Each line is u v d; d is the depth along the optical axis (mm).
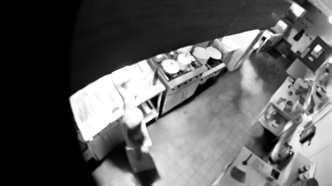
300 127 3236
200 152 2492
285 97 3942
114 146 1176
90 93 876
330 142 1874
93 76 404
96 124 785
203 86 3727
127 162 1319
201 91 3574
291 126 3557
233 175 1730
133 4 491
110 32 433
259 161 2146
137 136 1126
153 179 1494
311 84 5091
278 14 2951
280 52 8794
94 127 735
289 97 4060
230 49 3932
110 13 375
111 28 428
